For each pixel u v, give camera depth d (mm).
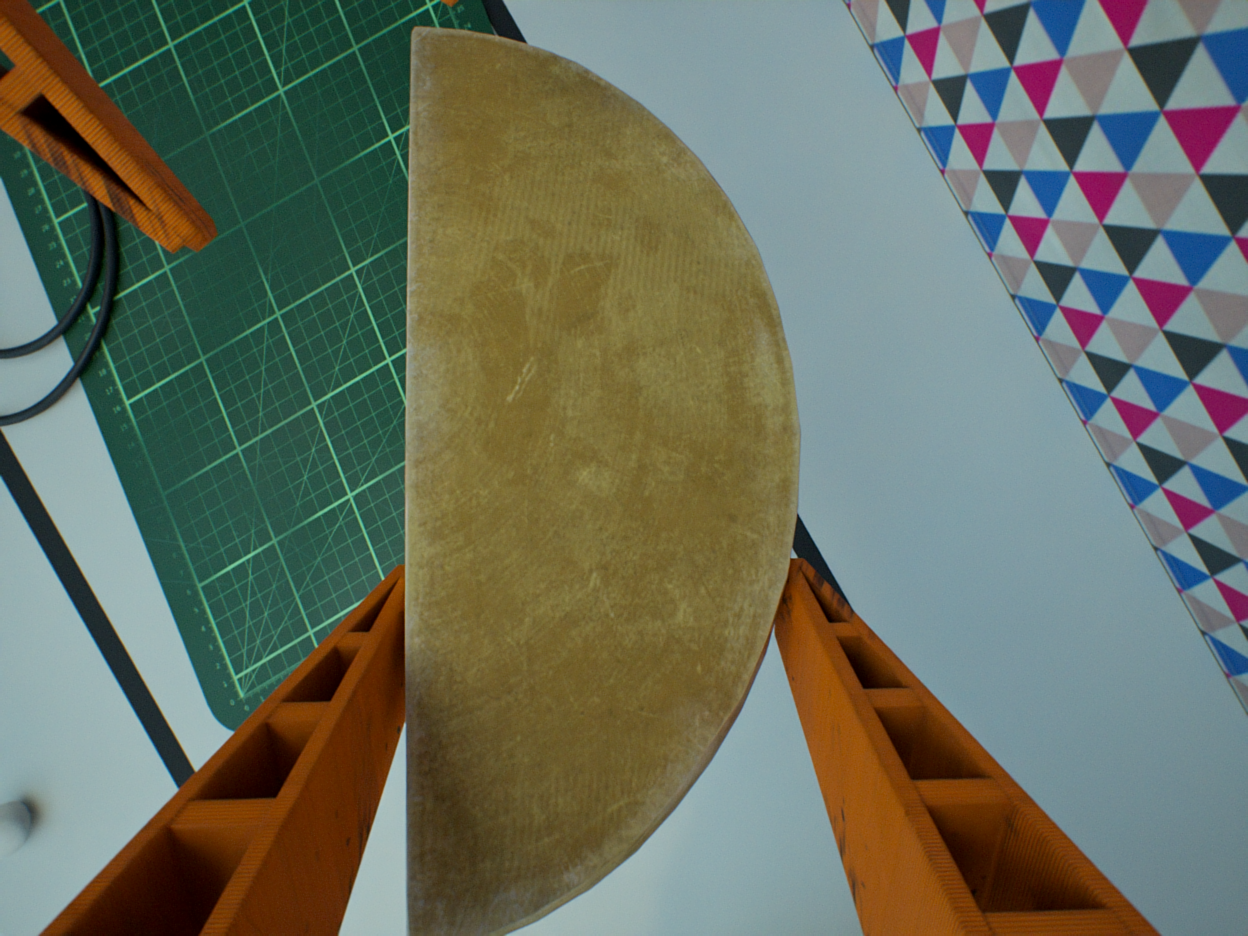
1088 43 271
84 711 375
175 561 375
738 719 382
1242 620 355
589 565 98
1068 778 385
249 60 382
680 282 115
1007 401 389
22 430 378
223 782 70
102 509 378
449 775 88
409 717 90
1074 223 323
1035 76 301
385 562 377
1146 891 385
